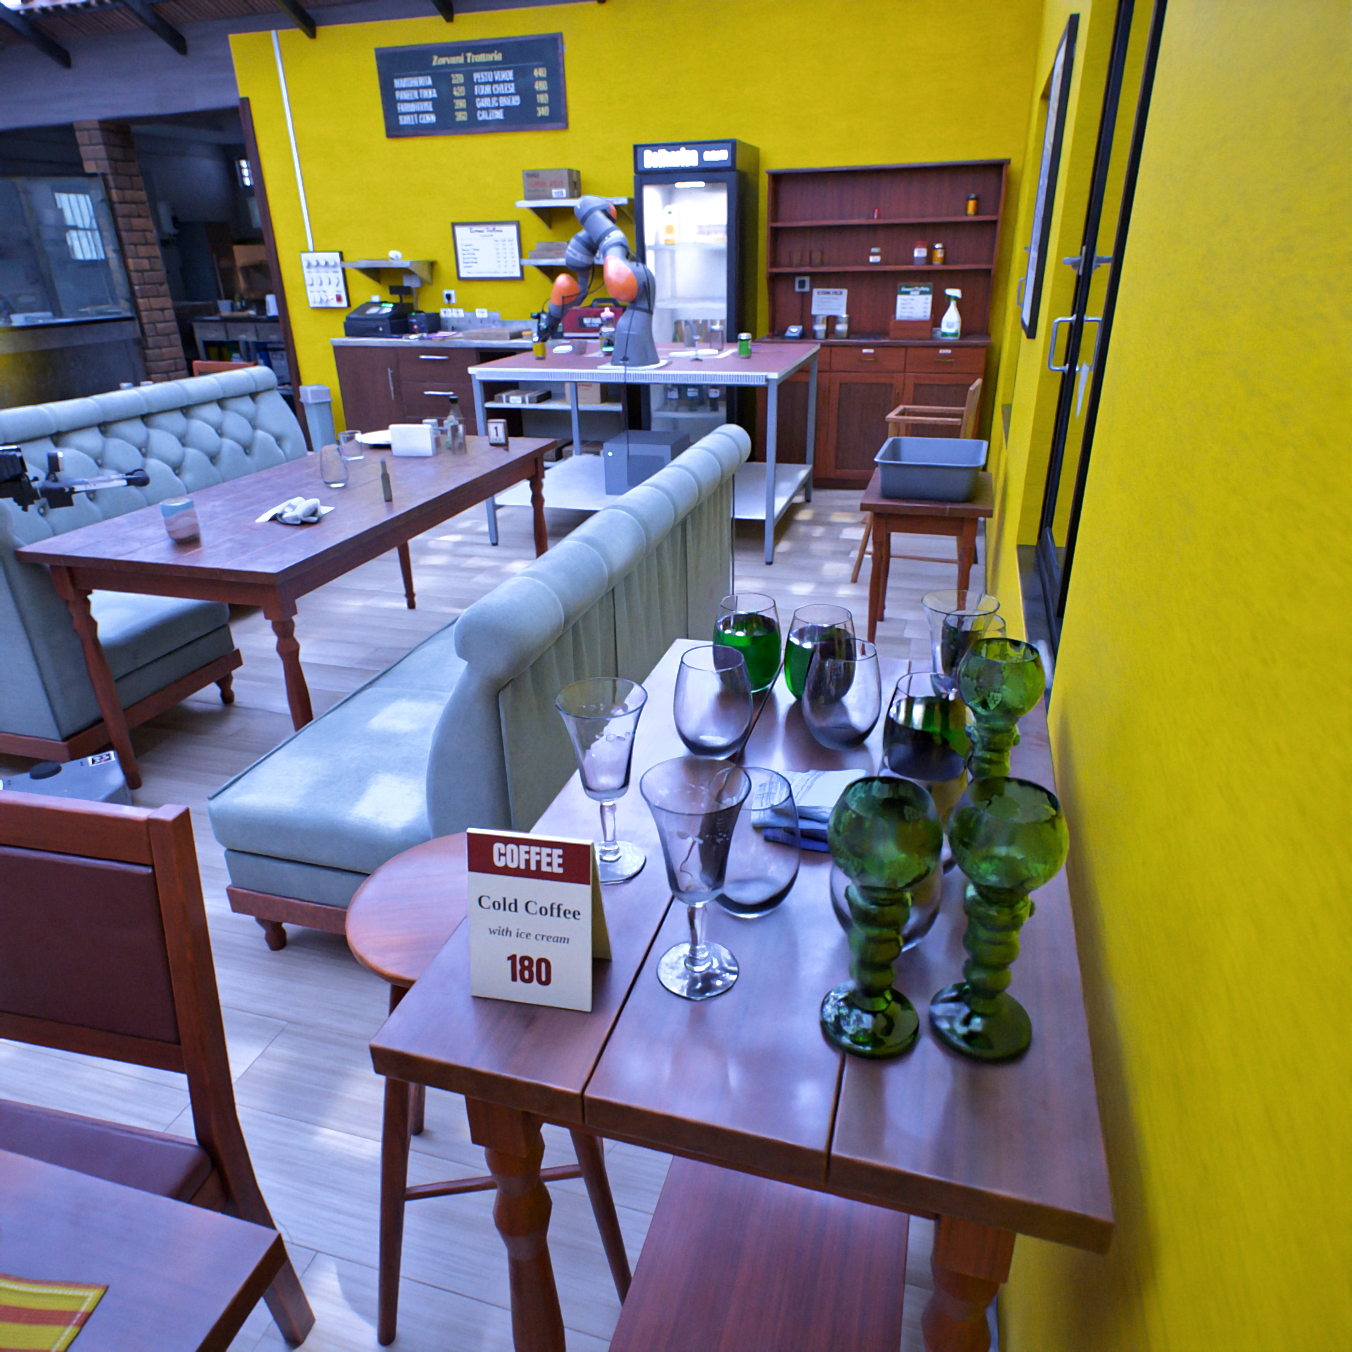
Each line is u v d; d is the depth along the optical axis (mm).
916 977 754
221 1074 1140
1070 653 1241
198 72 6466
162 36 6244
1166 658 718
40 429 3697
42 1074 1825
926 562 4582
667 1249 1172
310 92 6303
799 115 5543
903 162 5490
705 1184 1251
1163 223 921
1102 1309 712
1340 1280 355
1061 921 813
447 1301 1415
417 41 5981
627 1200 1556
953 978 753
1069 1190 585
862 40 5308
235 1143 1177
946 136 5378
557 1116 675
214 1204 1164
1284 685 471
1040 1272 992
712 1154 644
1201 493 668
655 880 876
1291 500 489
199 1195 1135
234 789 1991
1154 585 786
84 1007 1135
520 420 6773
